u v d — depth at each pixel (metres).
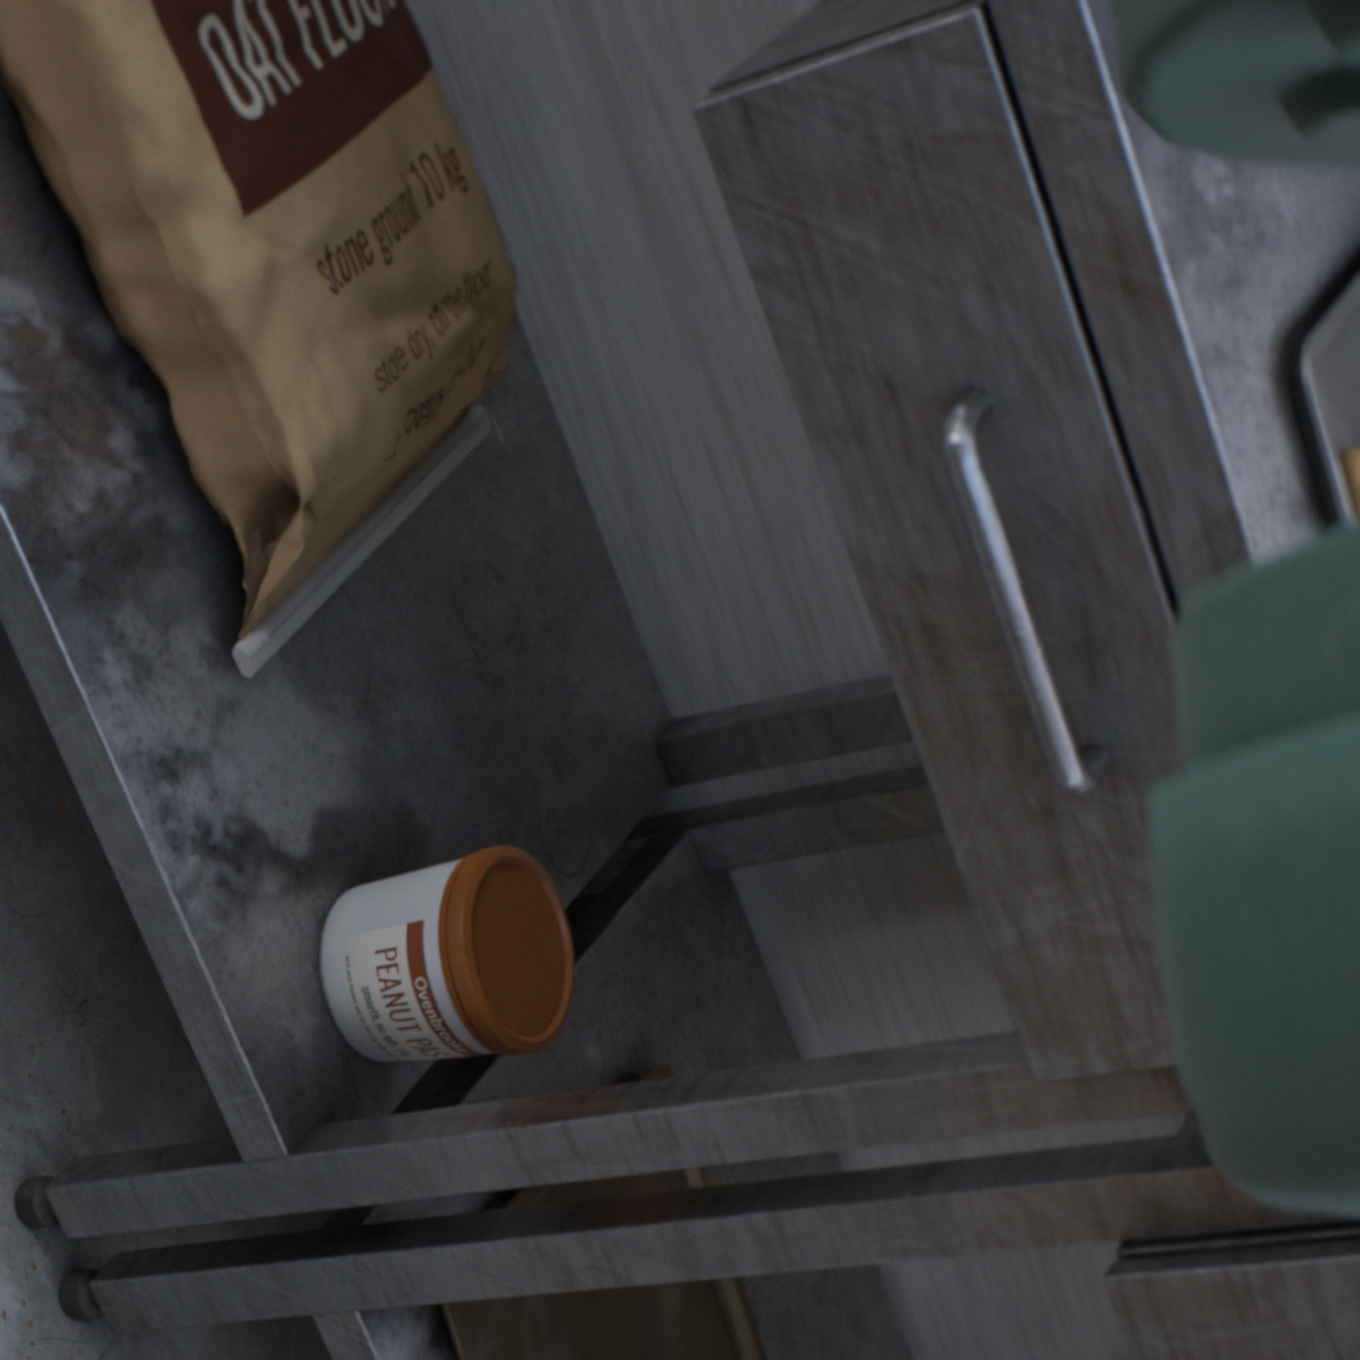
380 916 1.982
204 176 1.819
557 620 2.286
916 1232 1.750
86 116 1.827
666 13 2.180
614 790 2.321
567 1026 2.231
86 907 2.203
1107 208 1.393
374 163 1.922
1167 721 1.498
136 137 1.812
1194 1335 1.660
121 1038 2.216
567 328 2.334
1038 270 1.422
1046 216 1.411
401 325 1.935
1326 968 0.053
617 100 2.228
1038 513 1.479
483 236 2.022
